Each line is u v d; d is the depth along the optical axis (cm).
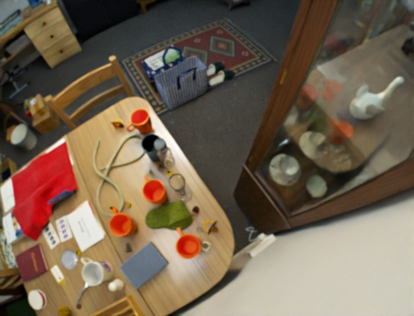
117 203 80.7
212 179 160.7
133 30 235.3
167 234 75.8
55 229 76.9
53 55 205.4
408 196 28.3
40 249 72.0
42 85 210.5
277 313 29.0
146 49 218.0
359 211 44.4
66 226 77.3
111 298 67.0
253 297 43.6
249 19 235.2
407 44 45.3
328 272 30.2
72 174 84.7
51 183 80.6
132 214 78.9
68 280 69.2
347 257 29.7
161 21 239.3
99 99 102.8
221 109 183.6
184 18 239.5
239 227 146.7
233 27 227.9
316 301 24.6
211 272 70.3
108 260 72.4
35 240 74.7
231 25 229.6
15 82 219.5
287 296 32.7
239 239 143.6
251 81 194.8
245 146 169.7
